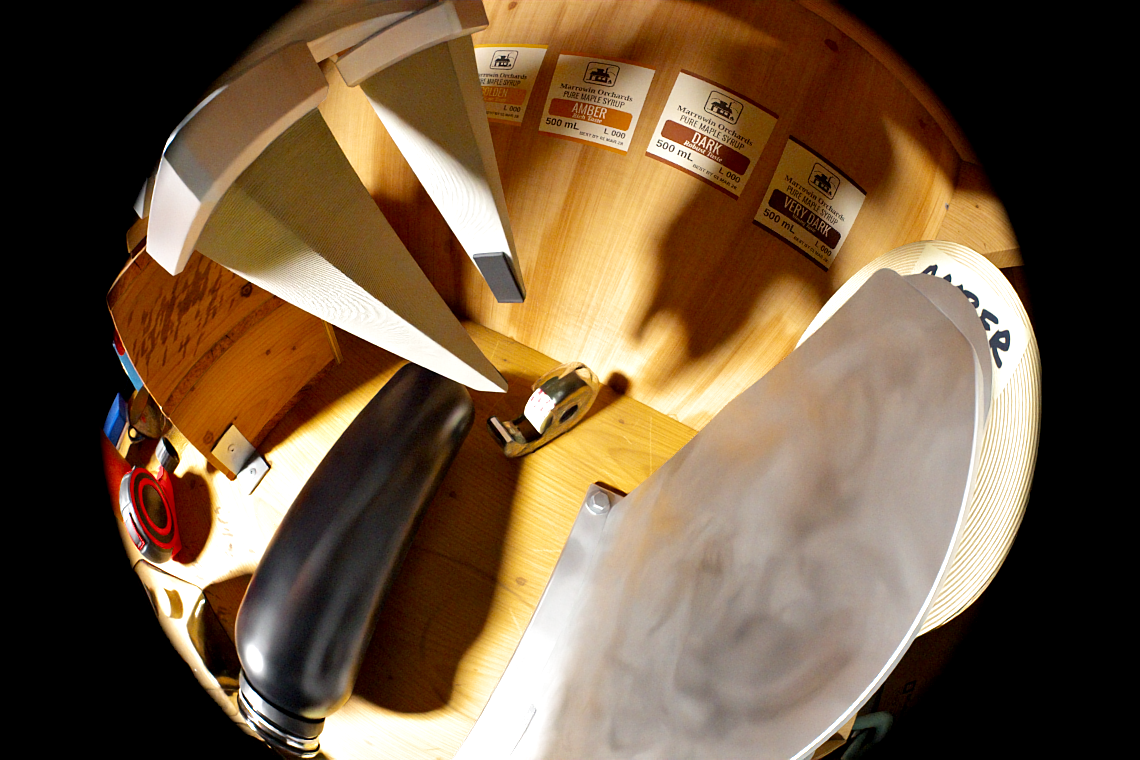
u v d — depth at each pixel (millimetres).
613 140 163
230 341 106
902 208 83
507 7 82
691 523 97
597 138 165
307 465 172
